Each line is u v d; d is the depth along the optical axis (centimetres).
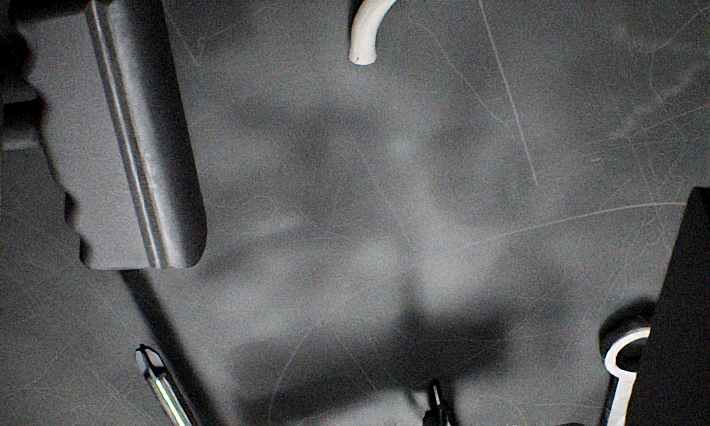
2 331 39.4
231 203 37.4
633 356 44.7
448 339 42.7
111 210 34.0
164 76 31.9
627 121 37.6
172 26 33.1
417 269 40.4
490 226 39.6
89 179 33.2
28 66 30.7
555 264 41.1
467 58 35.3
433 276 40.7
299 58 34.4
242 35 33.7
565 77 36.2
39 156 35.2
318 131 36.2
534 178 38.6
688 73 36.7
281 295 40.2
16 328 39.4
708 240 14.5
